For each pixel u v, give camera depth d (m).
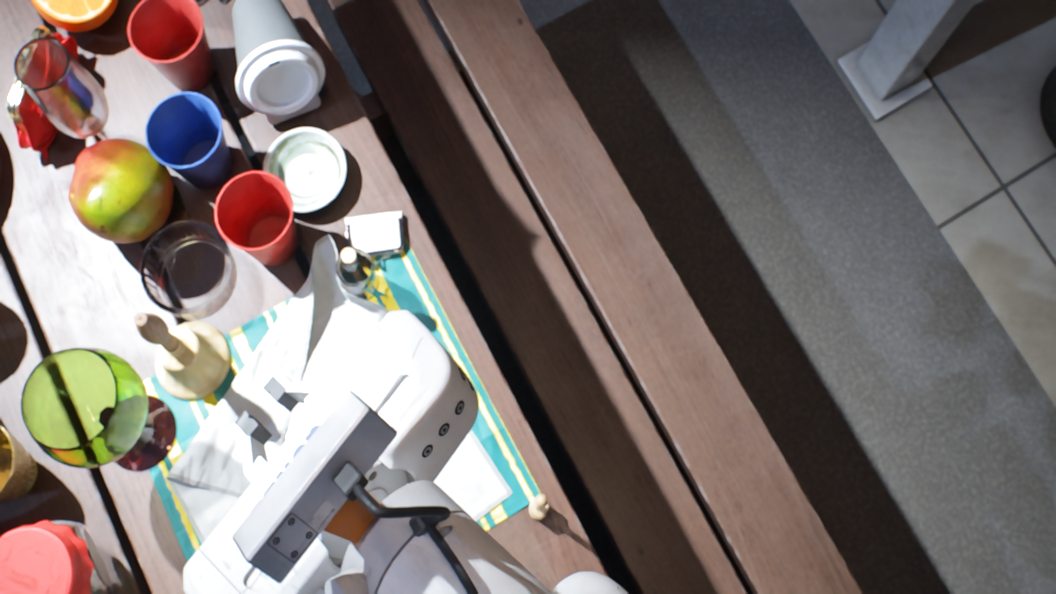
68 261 1.138
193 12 1.142
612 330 1.432
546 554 1.067
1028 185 1.968
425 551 0.522
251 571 0.574
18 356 1.109
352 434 0.494
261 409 1.097
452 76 1.527
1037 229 1.945
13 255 1.139
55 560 0.945
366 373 0.603
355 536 0.531
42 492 1.072
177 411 1.096
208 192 1.163
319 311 1.127
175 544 1.061
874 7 2.061
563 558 1.066
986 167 1.976
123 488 1.075
